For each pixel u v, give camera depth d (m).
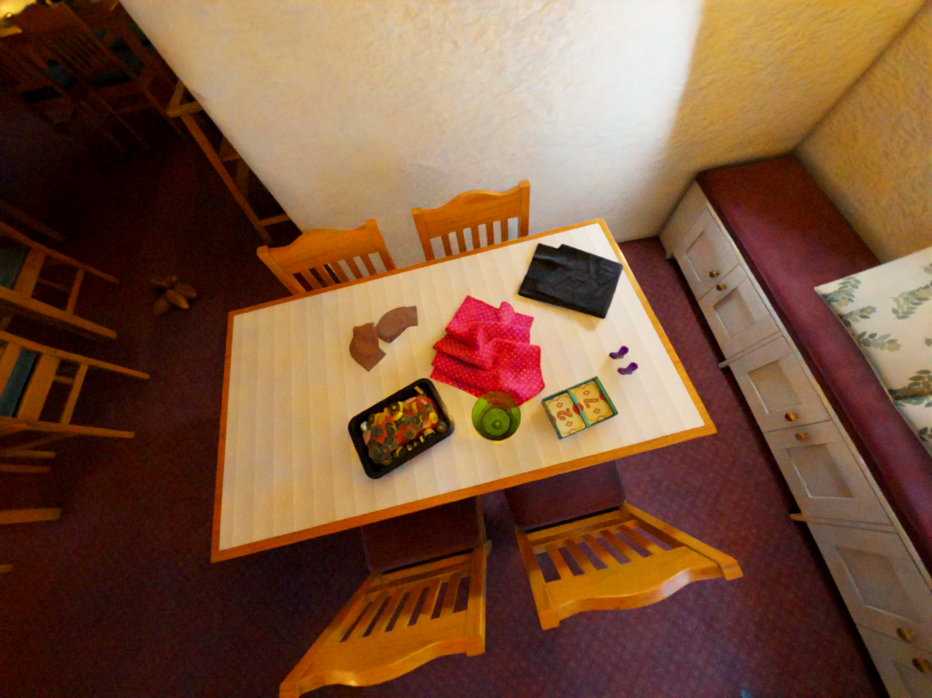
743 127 1.268
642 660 1.131
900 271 0.969
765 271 1.194
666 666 1.119
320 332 0.907
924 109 1.003
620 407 0.753
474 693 1.138
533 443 0.740
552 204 1.495
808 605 1.145
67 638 1.314
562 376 0.794
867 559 1.005
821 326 1.080
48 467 1.600
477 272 0.936
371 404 0.811
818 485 1.127
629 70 1.025
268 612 1.289
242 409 0.838
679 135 1.260
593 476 0.956
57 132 2.409
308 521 0.719
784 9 0.928
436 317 0.891
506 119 1.109
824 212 1.254
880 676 1.056
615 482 0.953
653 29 0.934
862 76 1.136
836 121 1.238
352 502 0.726
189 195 2.325
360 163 1.176
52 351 1.400
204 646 1.263
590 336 0.828
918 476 0.891
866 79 1.127
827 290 1.096
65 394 1.772
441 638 0.554
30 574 1.424
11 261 1.578
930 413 0.894
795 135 1.336
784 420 1.210
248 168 1.902
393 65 0.921
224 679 1.216
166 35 0.793
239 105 0.954
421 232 0.966
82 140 2.745
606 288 0.862
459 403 0.792
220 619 1.294
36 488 1.577
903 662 0.941
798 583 1.172
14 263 1.582
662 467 1.363
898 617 0.937
